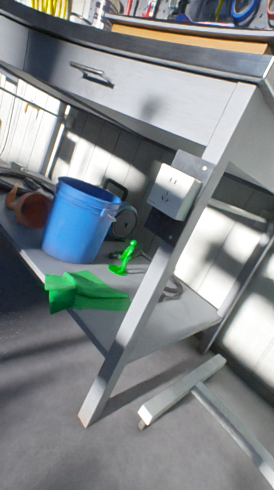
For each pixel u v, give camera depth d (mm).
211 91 542
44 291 1130
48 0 1963
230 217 1242
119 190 1676
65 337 948
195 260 1337
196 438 818
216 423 900
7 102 2586
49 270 909
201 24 569
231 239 1234
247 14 1162
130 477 659
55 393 750
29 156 2327
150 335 824
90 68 699
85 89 778
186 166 558
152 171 1528
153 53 603
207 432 853
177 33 618
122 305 903
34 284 1144
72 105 1889
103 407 717
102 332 742
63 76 844
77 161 1936
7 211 1195
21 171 1758
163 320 932
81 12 1960
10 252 1288
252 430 945
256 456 777
